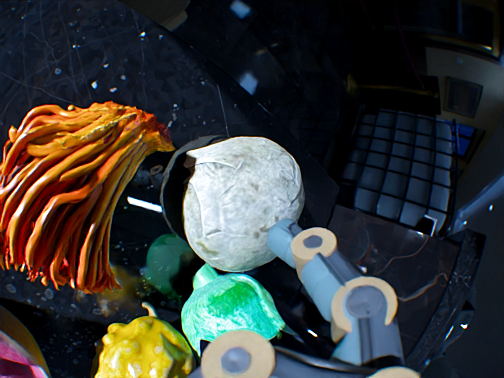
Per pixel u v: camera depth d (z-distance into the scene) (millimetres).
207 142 113
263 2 767
